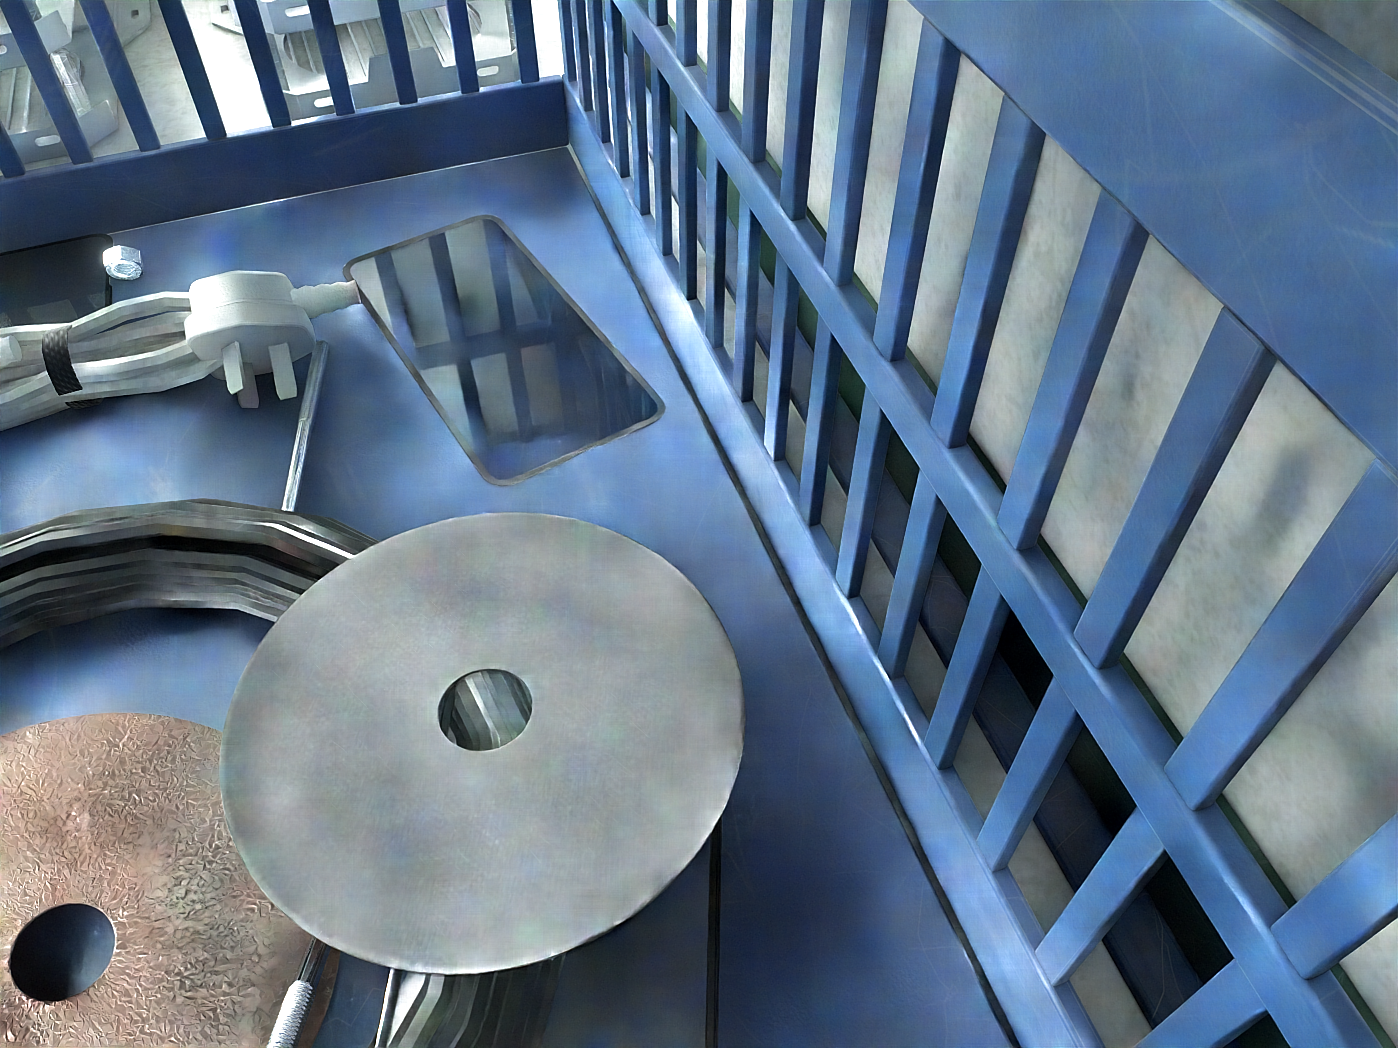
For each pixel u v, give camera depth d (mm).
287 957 252
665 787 249
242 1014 242
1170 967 263
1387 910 125
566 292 414
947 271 326
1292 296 115
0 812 262
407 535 297
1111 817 306
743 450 339
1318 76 105
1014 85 154
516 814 244
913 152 189
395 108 447
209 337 353
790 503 307
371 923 228
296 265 426
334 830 242
